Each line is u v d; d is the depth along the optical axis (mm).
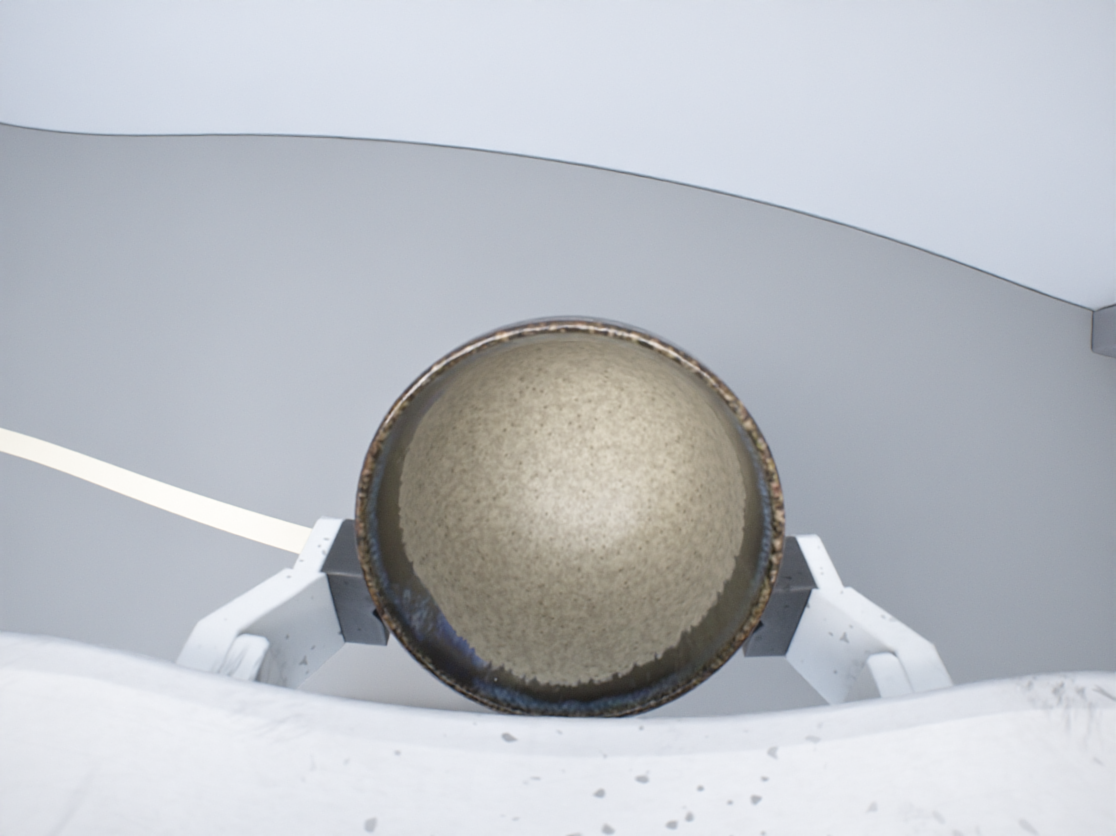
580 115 258
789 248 300
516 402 131
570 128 272
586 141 282
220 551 294
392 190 309
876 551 285
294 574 95
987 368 292
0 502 300
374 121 291
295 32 211
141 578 293
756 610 88
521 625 118
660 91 226
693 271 300
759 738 62
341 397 299
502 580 127
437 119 282
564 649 113
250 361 302
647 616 116
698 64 202
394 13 197
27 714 55
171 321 306
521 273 302
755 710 279
